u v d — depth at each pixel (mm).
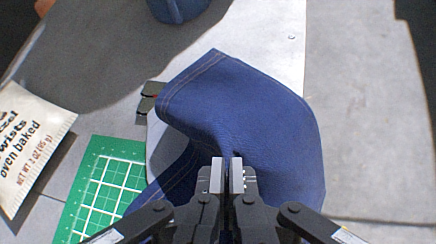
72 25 396
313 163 237
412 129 1175
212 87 211
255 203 111
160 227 103
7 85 325
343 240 88
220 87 213
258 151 174
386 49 1434
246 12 325
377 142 1186
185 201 210
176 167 229
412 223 977
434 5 1544
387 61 1392
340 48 1496
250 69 250
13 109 270
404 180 1072
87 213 230
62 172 261
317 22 1631
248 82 232
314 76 1434
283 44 287
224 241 151
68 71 339
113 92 301
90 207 233
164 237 107
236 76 235
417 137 1151
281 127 206
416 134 1159
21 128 257
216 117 172
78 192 243
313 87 1401
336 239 89
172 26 338
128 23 362
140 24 354
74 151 271
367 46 1469
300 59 273
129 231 95
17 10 940
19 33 963
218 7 340
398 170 1100
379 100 1288
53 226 232
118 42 345
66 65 346
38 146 252
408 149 1134
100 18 386
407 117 1211
